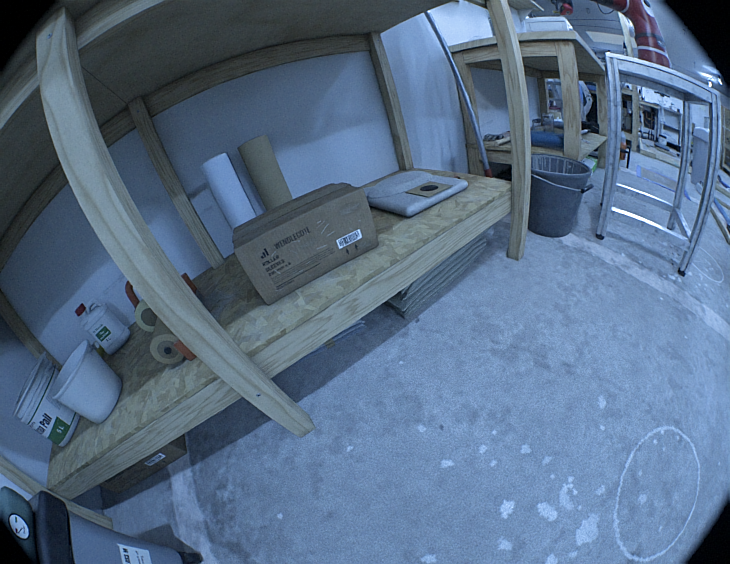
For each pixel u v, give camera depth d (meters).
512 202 0.611
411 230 0.521
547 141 0.761
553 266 0.643
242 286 0.547
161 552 0.188
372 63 0.670
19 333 0.280
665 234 0.394
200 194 0.616
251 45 0.417
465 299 0.661
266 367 0.405
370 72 0.687
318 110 0.681
